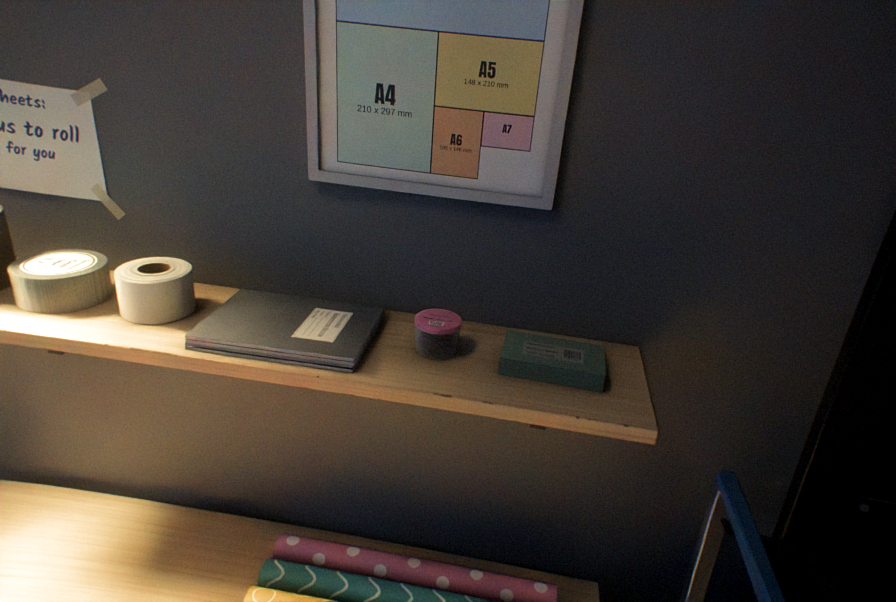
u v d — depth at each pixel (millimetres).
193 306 847
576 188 797
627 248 817
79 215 927
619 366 809
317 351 741
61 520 1053
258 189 867
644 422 698
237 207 882
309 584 928
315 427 1013
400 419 981
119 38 816
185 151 862
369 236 868
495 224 832
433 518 1048
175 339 781
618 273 832
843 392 716
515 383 749
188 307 835
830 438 741
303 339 765
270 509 1097
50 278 799
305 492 1070
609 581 1040
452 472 1005
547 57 737
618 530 997
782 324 825
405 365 766
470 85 762
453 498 1025
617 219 804
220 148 852
